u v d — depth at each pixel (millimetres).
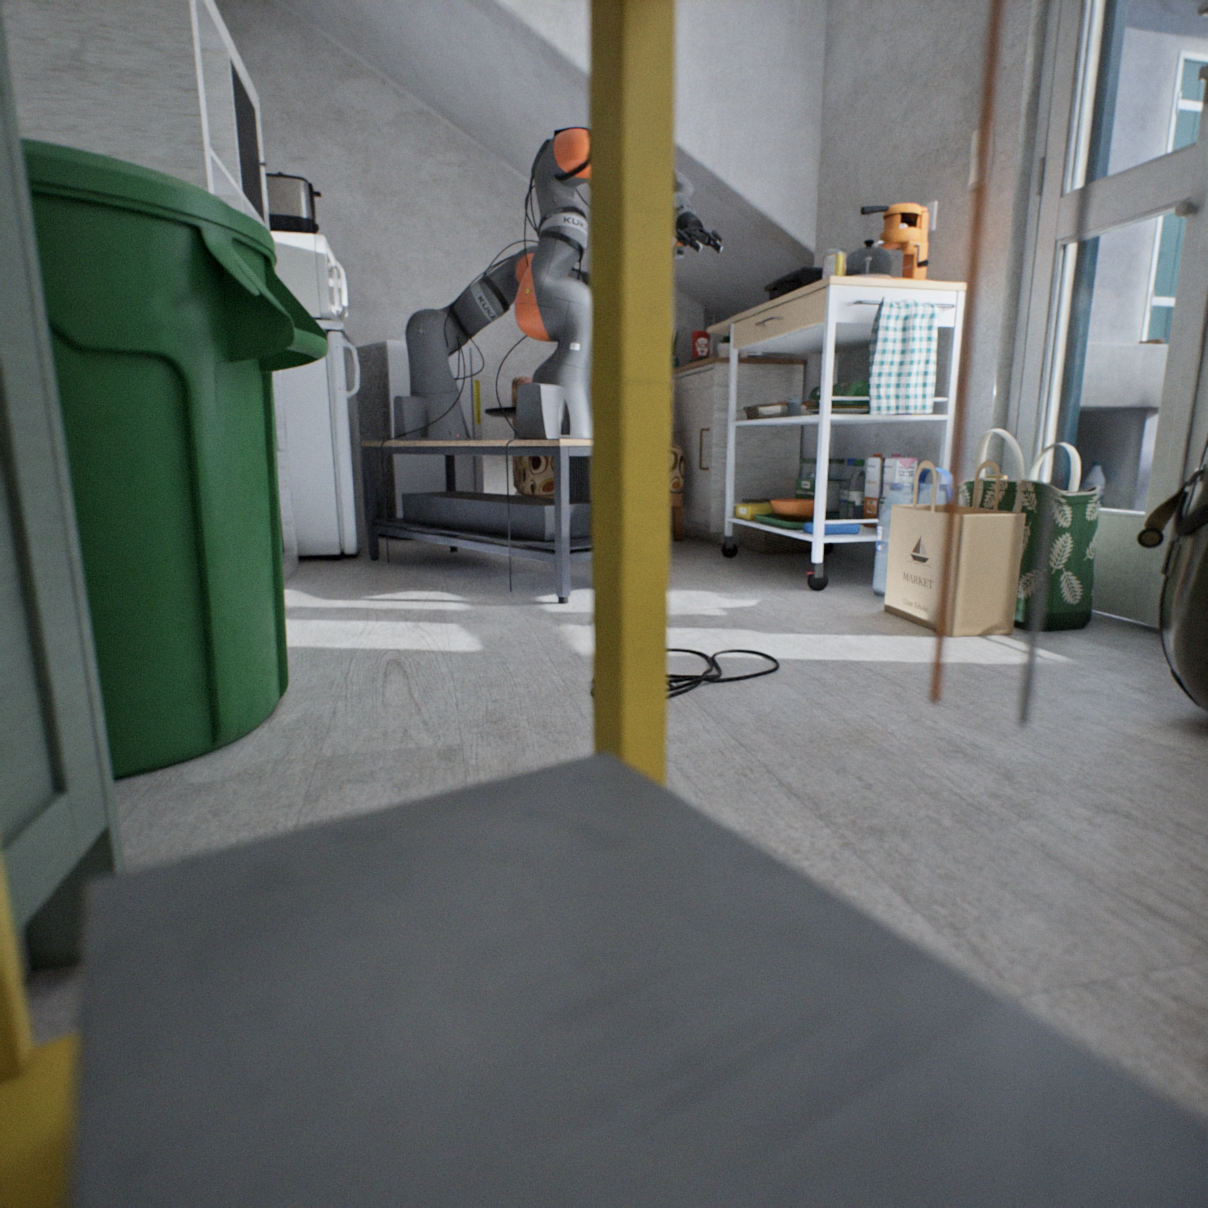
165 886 298
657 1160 184
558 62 2768
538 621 1859
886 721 1184
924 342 2089
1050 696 1299
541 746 1088
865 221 2699
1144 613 1774
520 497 2515
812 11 2866
